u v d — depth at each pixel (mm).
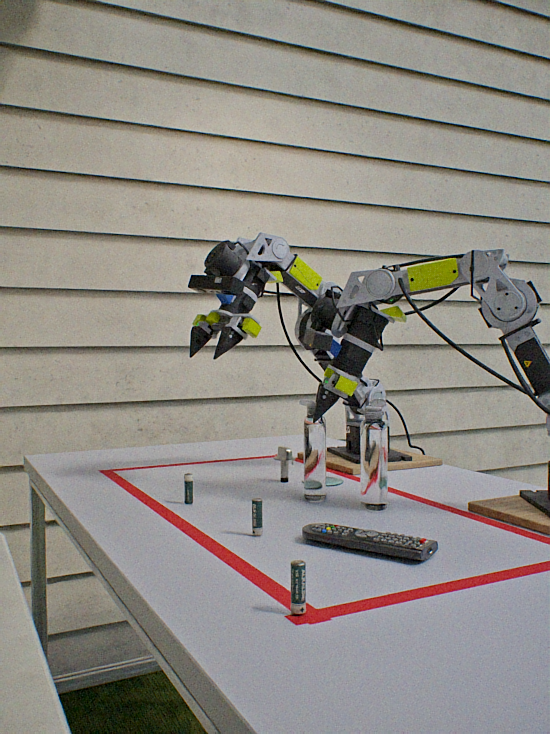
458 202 2622
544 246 2840
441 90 2578
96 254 2020
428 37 2545
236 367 2234
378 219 2468
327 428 2392
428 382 2583
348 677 526
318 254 2365
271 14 2247
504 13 2708
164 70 2083
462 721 464
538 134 2796
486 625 621
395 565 791
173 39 2104
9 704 287
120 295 2062
